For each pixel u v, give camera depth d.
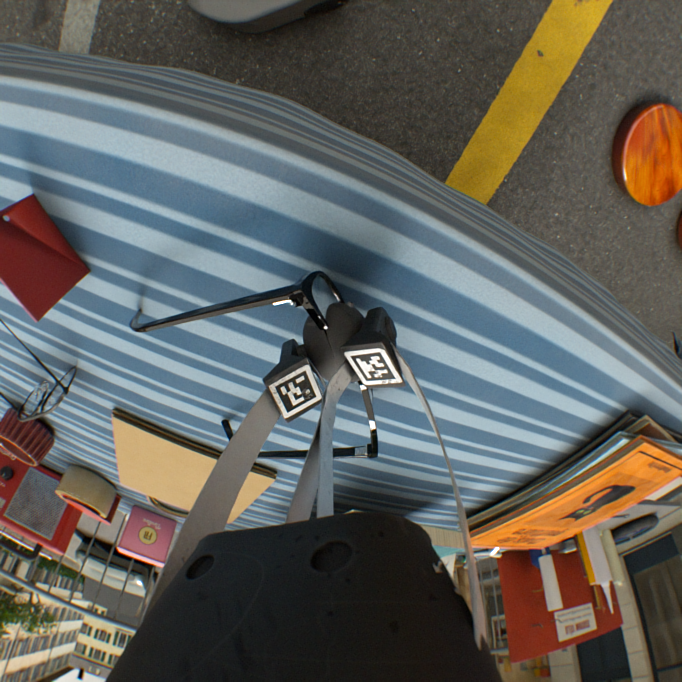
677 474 0.274
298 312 0.202
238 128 0.138
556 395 0.238
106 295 0.201
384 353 0.119
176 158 0.144
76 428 0.337
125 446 0.320
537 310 0.187
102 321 0.217
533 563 0.916
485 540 0.375
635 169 0.653
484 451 0.293
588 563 0.729
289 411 0.134
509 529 0.346
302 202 0.158
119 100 0.123
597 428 0.269
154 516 0.509
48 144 0.134
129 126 0.132
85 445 0.366
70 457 0.409
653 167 0.635
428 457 0.302
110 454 0.370
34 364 0.264
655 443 0.234
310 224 0.165
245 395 0.257
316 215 0.162
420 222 0.160
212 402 0.267
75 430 0.342
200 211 0.162
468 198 0.278
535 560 0.911
